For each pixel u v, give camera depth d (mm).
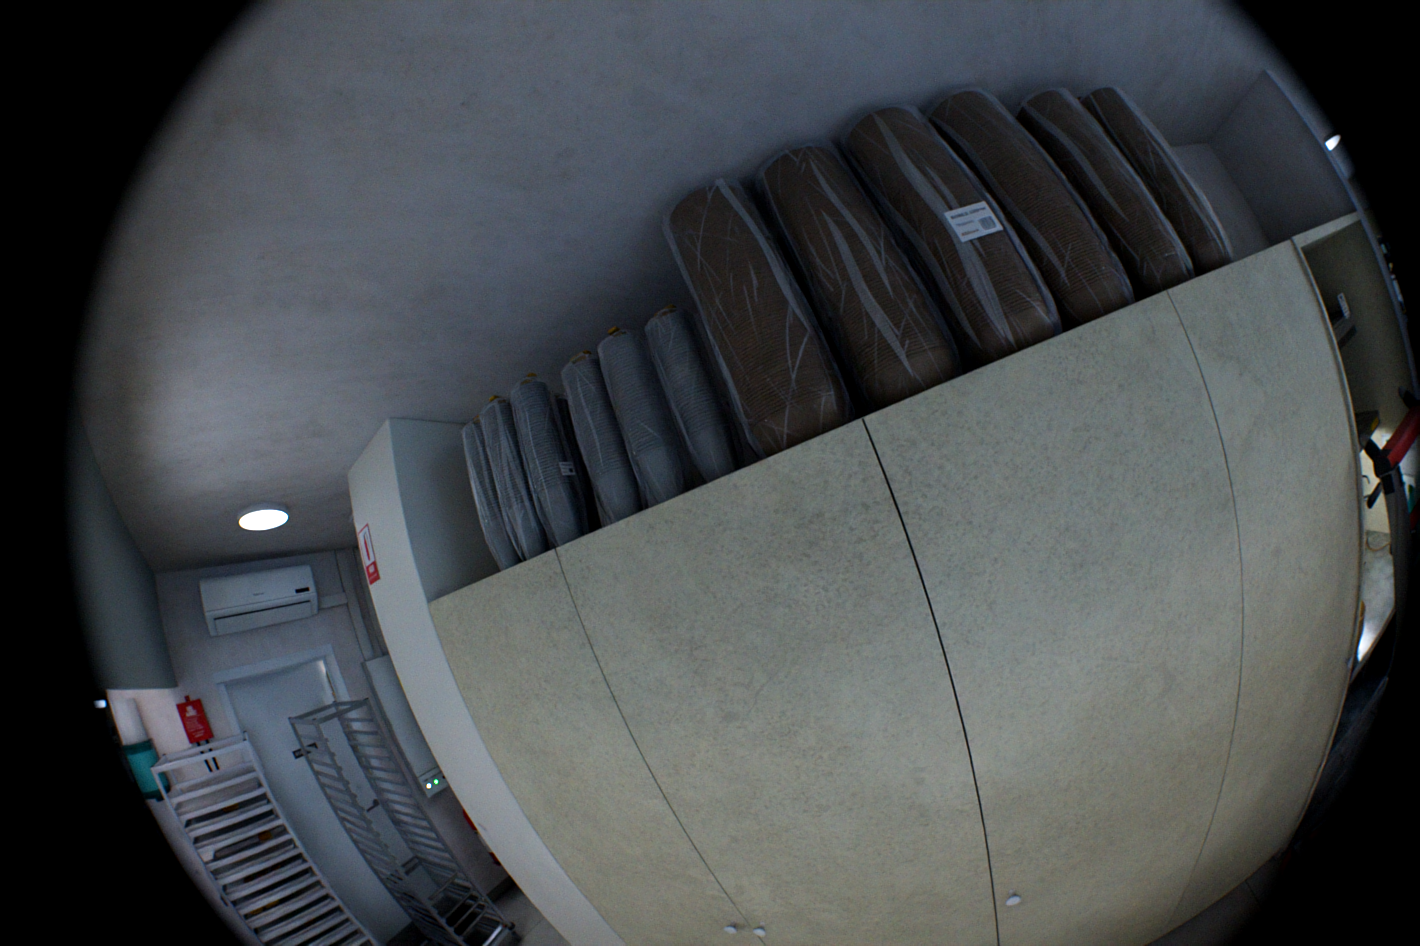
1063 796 457
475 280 726
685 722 682
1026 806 480
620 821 749
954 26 399
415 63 240
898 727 565
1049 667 489
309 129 209
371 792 1402
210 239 187
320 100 185
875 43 451
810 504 608
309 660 1385
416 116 319
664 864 718
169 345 218
